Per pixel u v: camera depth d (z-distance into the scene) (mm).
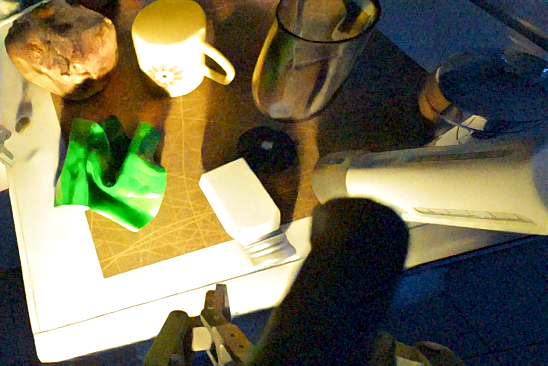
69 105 509
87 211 422
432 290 433
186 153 412
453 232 298
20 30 487
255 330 425
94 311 369
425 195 231
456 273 872
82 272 392
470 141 278
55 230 427
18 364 1037
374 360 149
